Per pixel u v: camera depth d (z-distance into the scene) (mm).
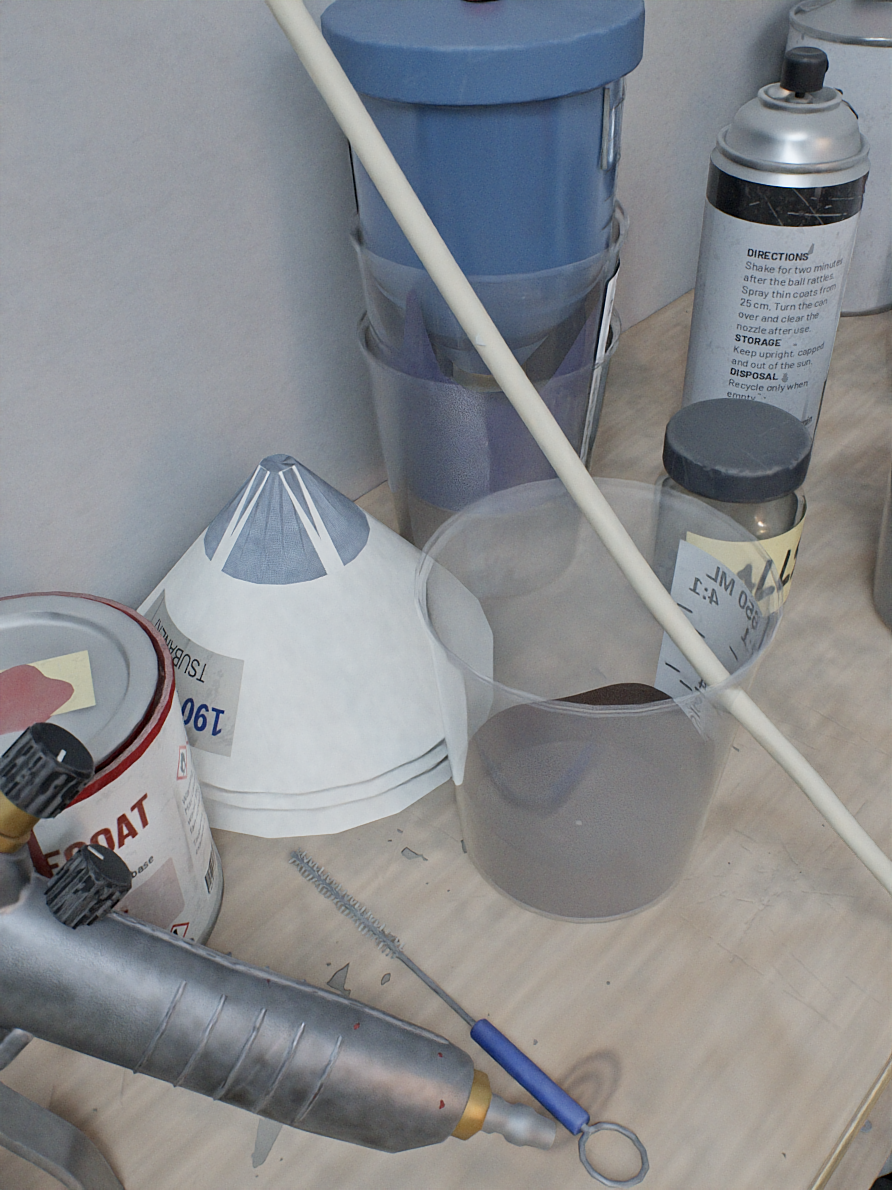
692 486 436
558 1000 355
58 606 351
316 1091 286
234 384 475
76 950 275
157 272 423
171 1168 318
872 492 558
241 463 497
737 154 464
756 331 498
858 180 463
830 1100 328
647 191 652
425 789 419
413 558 438
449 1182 313
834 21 627
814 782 327
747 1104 328
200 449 475
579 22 361
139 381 438
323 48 249
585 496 294
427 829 407
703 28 627
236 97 418
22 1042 281
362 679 399
